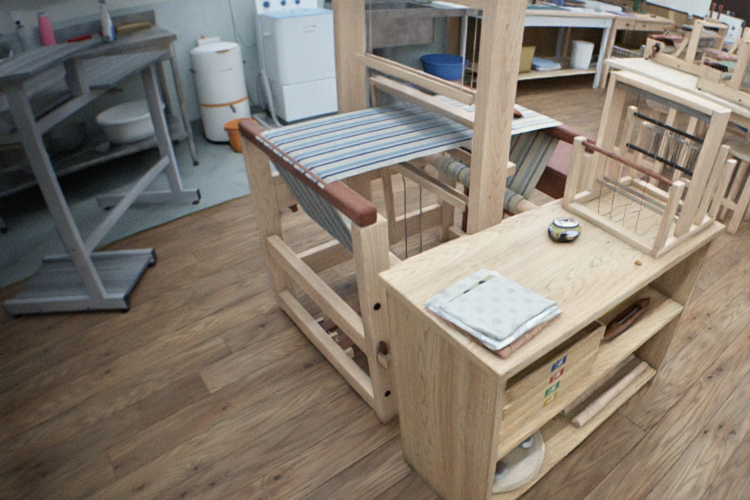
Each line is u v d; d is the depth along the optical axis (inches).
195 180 96.61
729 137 175.84
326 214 49.58
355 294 75.63
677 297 60.66
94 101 89.59
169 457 49.30
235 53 100.26
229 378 59.33
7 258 68.33
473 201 50.36
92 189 89.28
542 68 172.72
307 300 72.89
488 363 31.98
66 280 63.62
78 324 60.70
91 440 48.15
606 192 53.80
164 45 80.82
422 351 38.81
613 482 57.53
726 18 185.65
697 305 87.54
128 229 79.97
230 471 49.89
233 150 108.71
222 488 48.19
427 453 48.72
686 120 182.63
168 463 48.73
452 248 41.26
